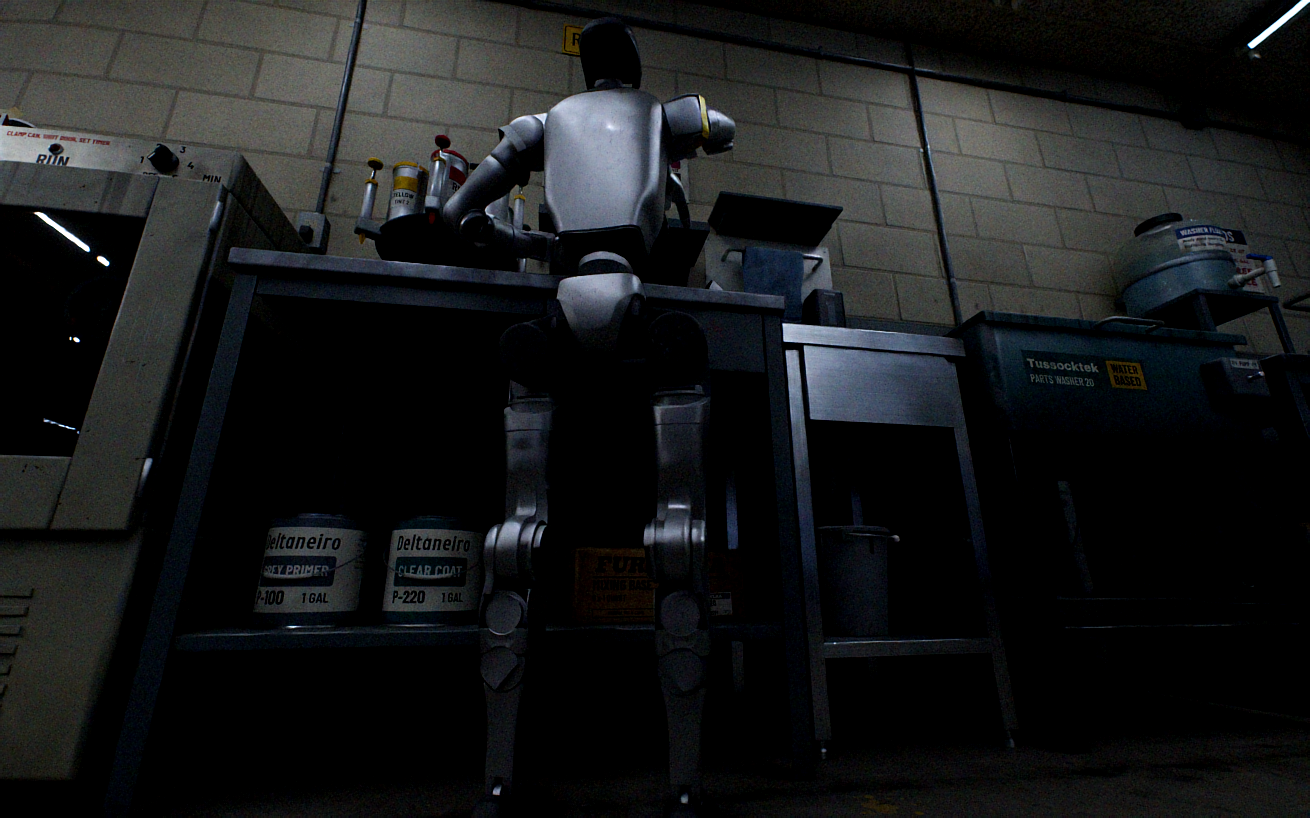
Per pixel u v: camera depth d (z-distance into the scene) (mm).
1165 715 1339
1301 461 1325
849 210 2093
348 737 1165
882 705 1455
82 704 773
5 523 799
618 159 880
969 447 1246
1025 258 2191
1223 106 2726
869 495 1767
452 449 1574
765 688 1540
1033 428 1213
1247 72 2586
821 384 1205
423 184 1388
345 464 1476
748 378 1104
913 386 1247
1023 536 1156
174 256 951
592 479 1623
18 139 982
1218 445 1333
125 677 830
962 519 1213
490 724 710
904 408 1226
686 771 666
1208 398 1332
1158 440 1286
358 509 1482
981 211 2221
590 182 878
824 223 1948
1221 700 1515
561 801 808
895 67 2351
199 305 957
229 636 810
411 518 991
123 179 974
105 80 1705
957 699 1526
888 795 825
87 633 797
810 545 1112
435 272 1011
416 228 1301
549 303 1047
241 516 1112
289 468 1303
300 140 1765
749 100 2164
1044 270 2189
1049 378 1261
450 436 1583
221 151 1045
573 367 1045
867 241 2065
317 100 1818
